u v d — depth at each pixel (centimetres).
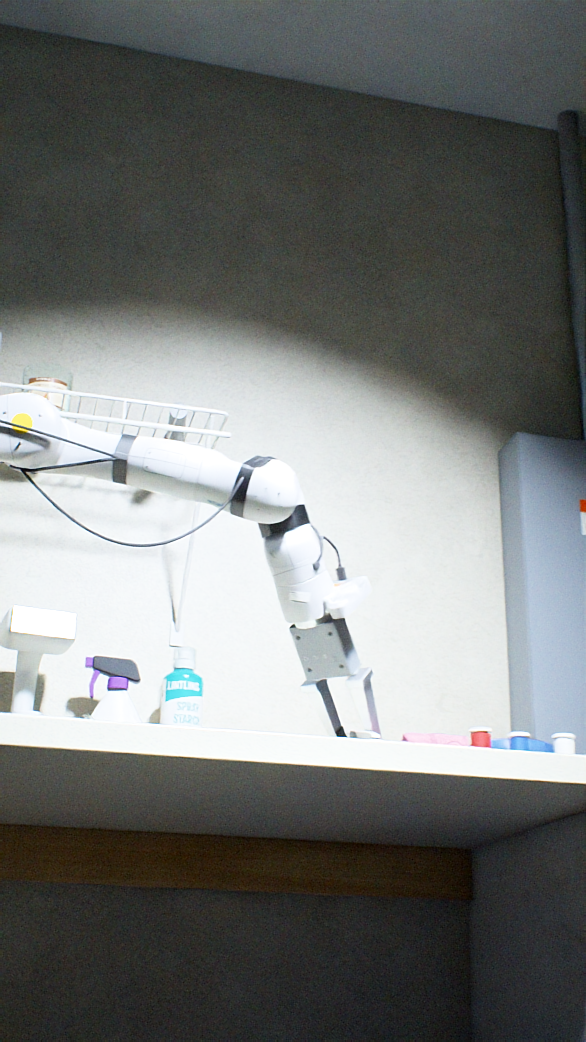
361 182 259.2
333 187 256.9
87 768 149.2
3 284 229.4
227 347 236.2
